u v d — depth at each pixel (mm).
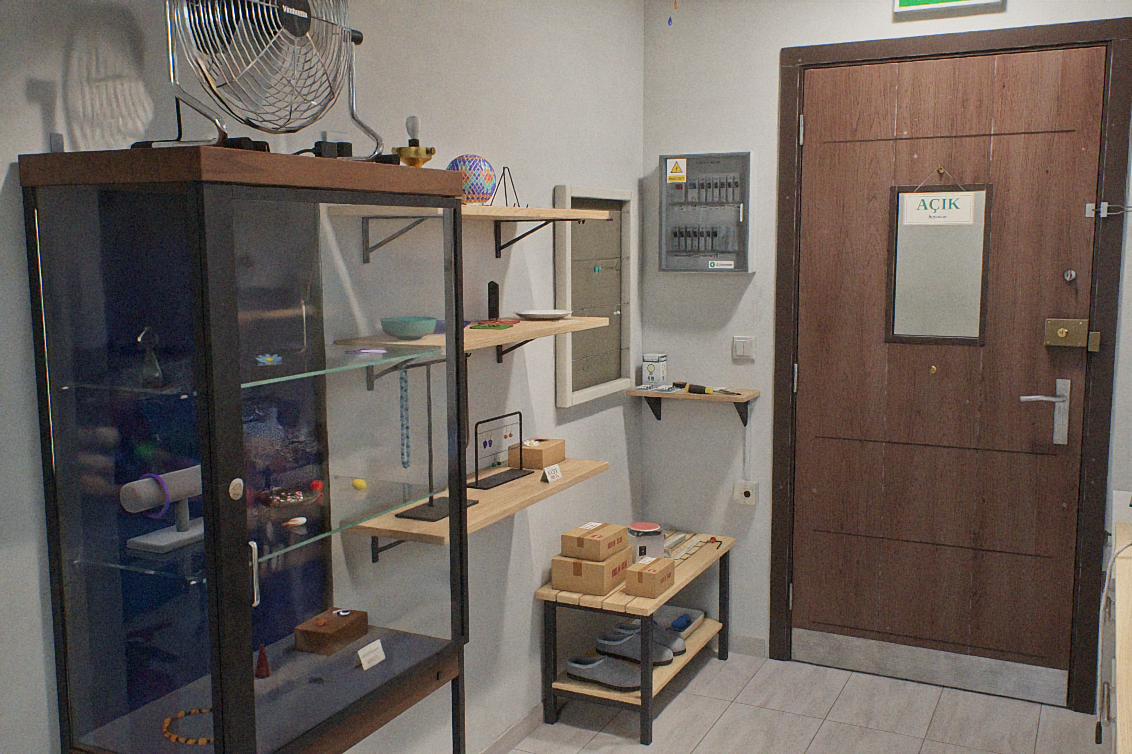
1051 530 3565
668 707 3627
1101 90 3350
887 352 3726
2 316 1734
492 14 3017
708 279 3975
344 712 1940
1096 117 3365
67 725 1849
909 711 3593
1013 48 3440
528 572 3390
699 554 3805
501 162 3104
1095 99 3360
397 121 2647
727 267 3833
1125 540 2338
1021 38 3417
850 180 3711
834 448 3847
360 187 1895
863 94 3658
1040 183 3455
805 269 3815
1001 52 3456
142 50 1952
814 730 3456
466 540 2283
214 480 1633
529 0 3199
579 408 3657
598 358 3758
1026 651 3646
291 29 1884
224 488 1643
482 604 3144
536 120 3277
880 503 3799
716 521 4076
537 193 3308
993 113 3491
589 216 2966
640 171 4015
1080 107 3380
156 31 1977
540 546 3454
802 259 3815
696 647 3772
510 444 3241
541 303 3370
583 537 3404
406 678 2110
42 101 1778
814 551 3925
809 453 3889
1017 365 3549
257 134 2220
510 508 2655
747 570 4046
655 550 3638
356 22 2486
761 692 3743
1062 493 3537
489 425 3124
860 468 3815
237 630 1685
